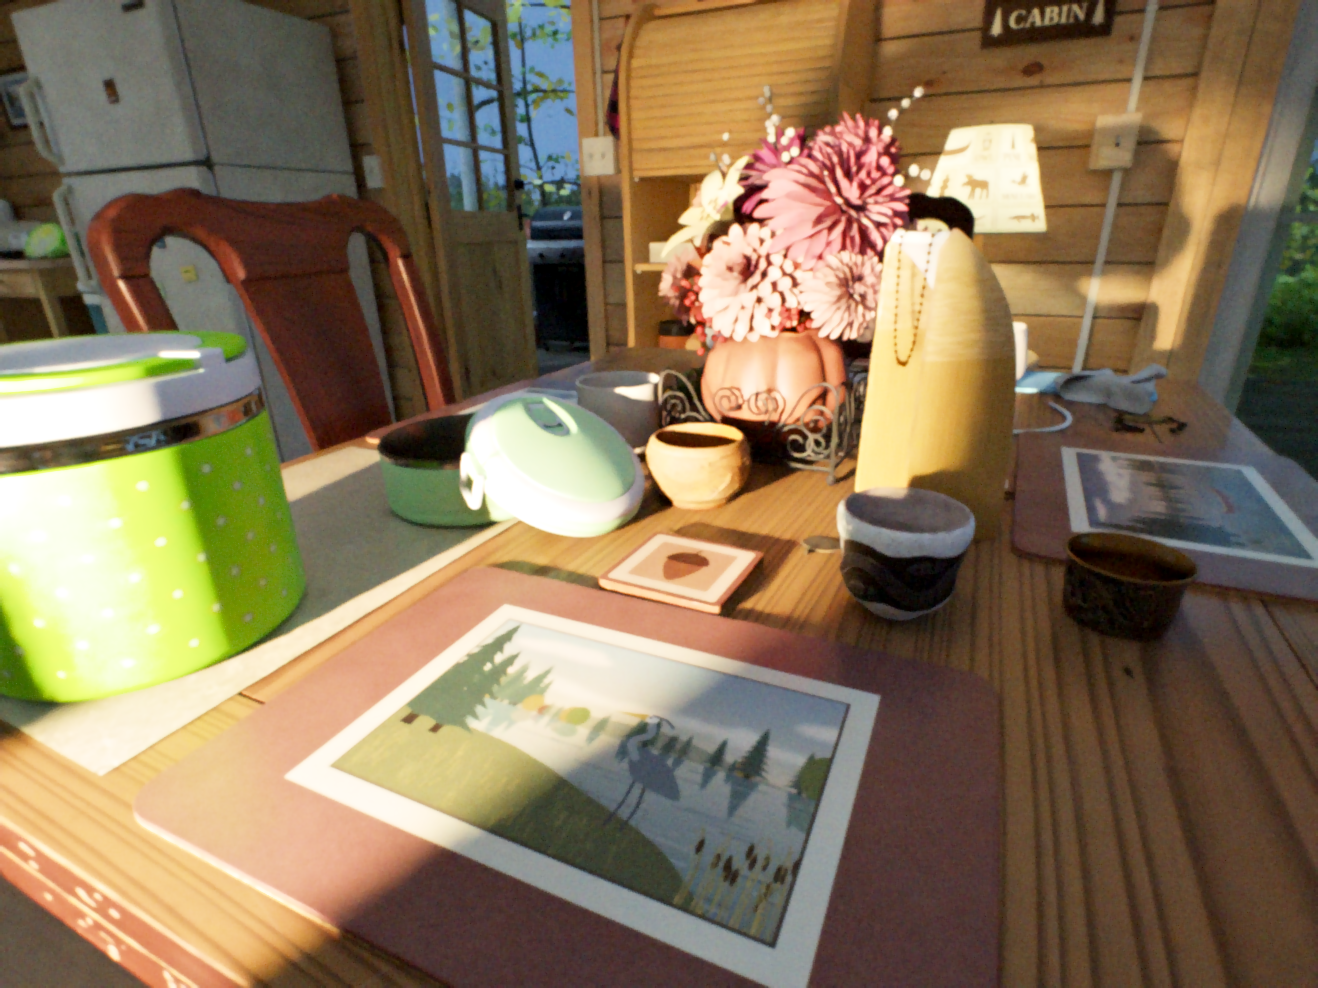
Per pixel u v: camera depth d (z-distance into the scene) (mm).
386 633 390
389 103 2636
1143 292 1873
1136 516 521
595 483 509
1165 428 752
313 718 323
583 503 492
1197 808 270
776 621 404
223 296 2309
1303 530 492
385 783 284
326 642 392
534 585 439
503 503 482
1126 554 412
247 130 2285
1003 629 391
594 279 2502
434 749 302
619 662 360
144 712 336
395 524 546
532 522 485
